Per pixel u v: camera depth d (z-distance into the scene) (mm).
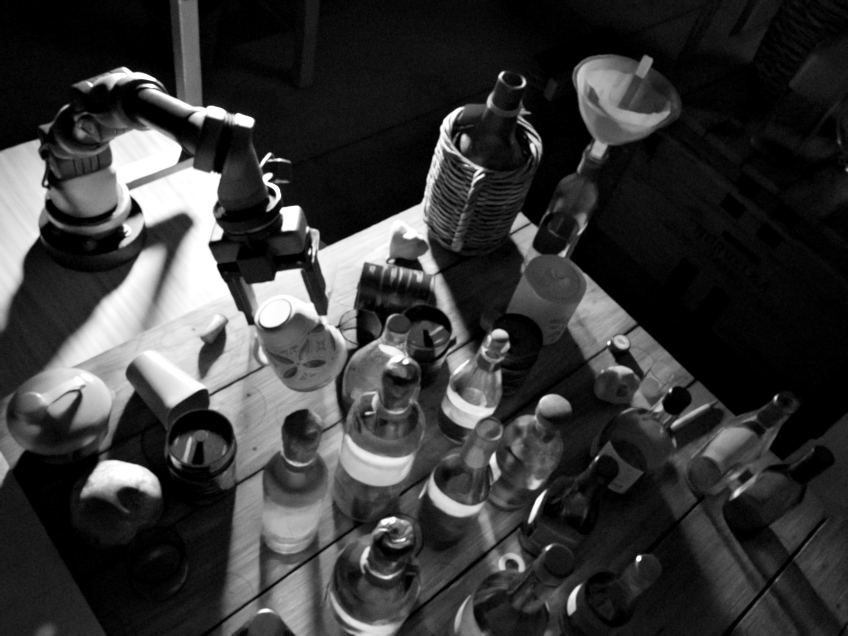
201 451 873
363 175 2563
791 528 1093
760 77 1739
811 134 1560
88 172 1229
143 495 880
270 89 2725
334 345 894
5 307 1260
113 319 1289
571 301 1118
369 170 2584
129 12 2817
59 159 1169
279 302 864
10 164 1440
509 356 1043
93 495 860
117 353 1036
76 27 2706
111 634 833
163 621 852
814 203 1565
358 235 1254
